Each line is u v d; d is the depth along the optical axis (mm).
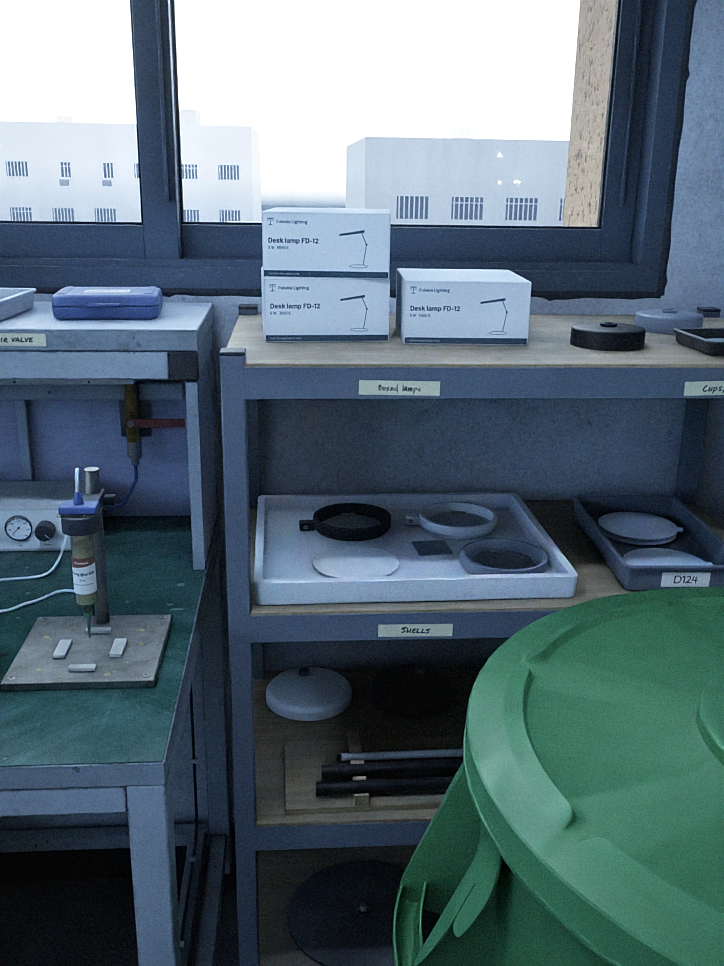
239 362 1148
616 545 1489
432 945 844
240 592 1239
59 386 1526
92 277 1552
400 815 1374
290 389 1163
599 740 860
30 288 1457
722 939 636
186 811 1871
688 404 1654
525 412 1673
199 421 1346
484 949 858
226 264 1563
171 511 1623
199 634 1305
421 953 857
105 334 1289
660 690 946
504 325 1292
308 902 1651
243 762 1317
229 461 1185
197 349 1304
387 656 1799
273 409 1638
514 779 803
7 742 976
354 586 1269
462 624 1277
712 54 1515
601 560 1438
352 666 1800
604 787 794
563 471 1712
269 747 1531
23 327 1288
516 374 1178
